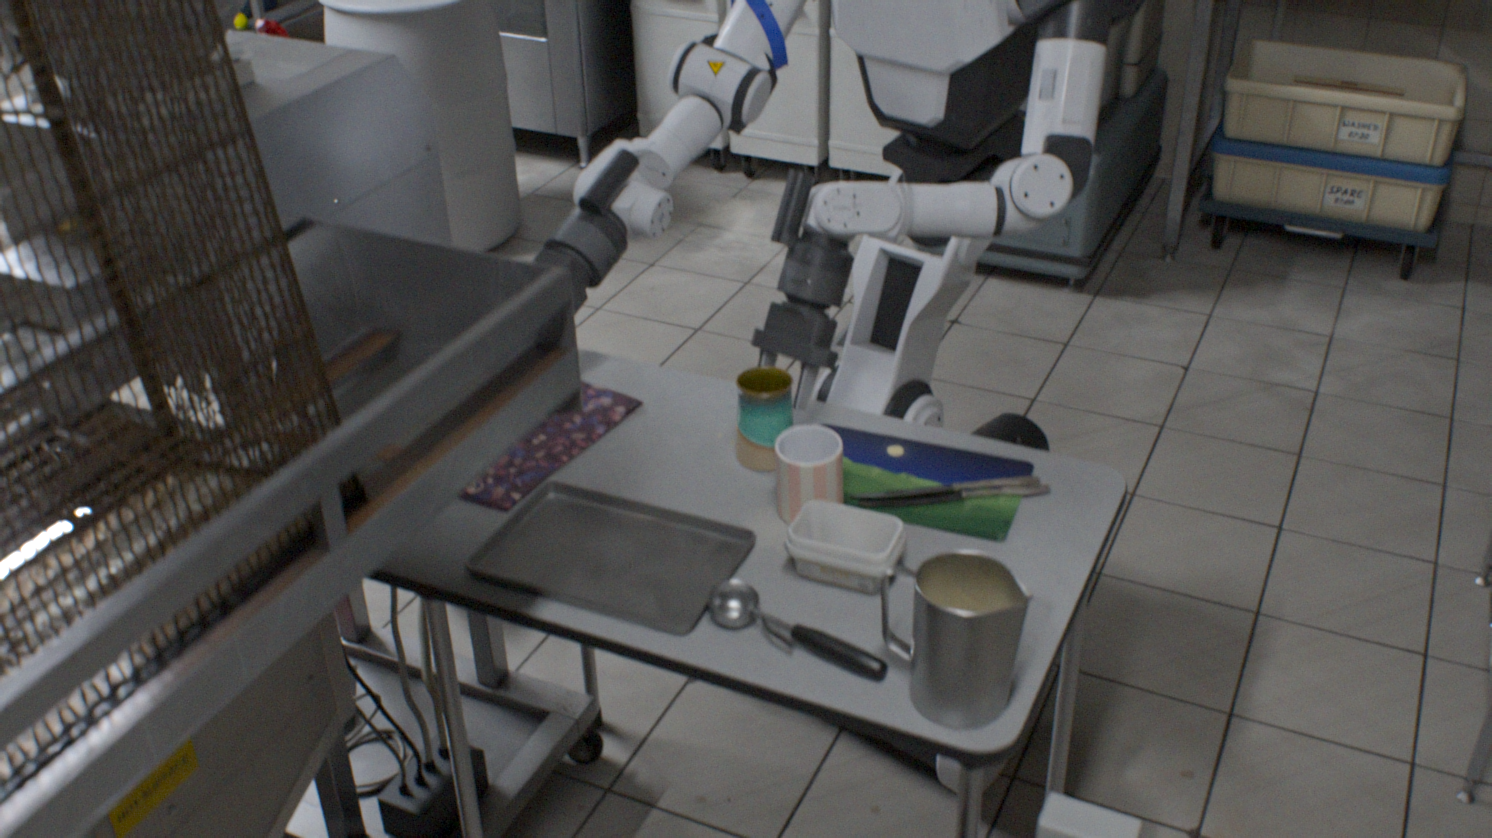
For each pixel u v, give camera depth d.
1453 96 3.964
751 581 1.668
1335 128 3.791
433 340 1.441
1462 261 4.034
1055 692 2.565
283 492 1.027
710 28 4.392
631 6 4.469
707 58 2.008
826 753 2.446
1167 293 3.891
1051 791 2.115
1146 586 2.817
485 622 2.330
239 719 1.620
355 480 1.158
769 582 1.666
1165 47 4.391
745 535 1.725
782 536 1.742
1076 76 1.827
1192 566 2.870
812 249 1.816
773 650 1.564
